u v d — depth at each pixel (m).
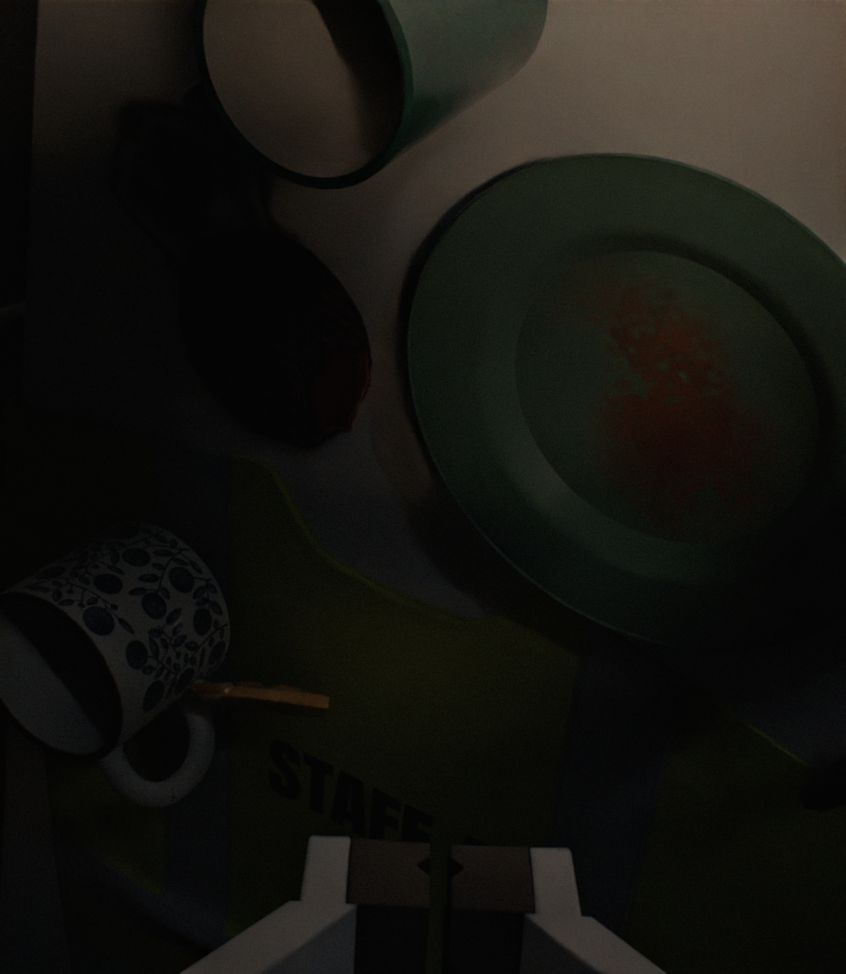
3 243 1.882
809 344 0.541
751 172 0.537
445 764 0.766
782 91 0.518
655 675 0.667
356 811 0.821
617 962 0.170
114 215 0.705
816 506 0.573
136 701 0.727
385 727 0.776
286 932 0.173
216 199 0.668
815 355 0.542
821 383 0.549
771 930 0.704
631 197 0.546
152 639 0.734
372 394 0.677
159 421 0.757
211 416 0.736
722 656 0.646
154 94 0.659
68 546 0.839
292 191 0.646
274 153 0.522
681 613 0.624
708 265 0.554
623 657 0.670
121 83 0.665
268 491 0.736
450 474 0.651
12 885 1.062
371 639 0.749
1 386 2.017
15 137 1.784
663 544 0.625
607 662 0.676
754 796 0.671
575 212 0.562
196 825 0.906
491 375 0.623
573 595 0.648
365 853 0.191
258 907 0.912
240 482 0.743
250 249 0.666
